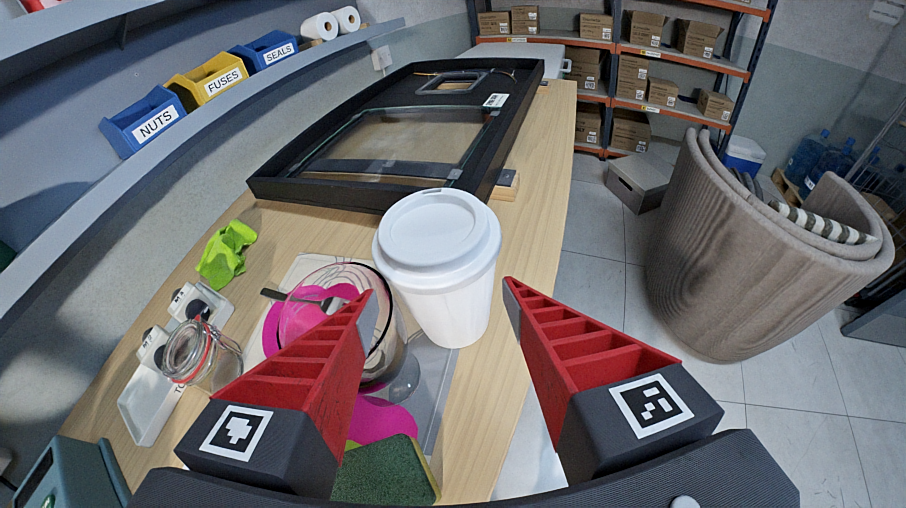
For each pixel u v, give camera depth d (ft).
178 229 1.510
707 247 2.365
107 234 1.032
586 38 4.587
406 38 3.489
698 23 3.314
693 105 4.906
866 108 2.754
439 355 0.910
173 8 0.911
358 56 2.796
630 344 0.281
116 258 1.101
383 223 0.684
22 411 0.555
